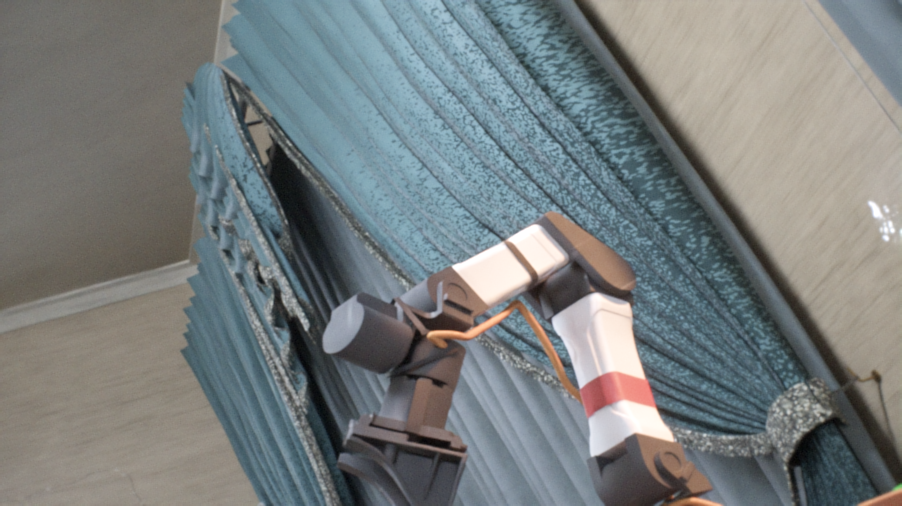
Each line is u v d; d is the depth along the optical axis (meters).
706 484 1.681
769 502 2.945
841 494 2.579
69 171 5.415
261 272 4.341
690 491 1.658
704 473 3.072
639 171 2.772
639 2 2.886
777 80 2.596
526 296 1.845
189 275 6.445
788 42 2.531
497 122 3.060
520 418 3.804
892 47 1.922
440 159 3.314
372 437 1.503
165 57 4.993
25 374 6.154
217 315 5.578
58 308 6.280
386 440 1.503
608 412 1.717
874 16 1.937
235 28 4.182
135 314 6.349
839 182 2.545
